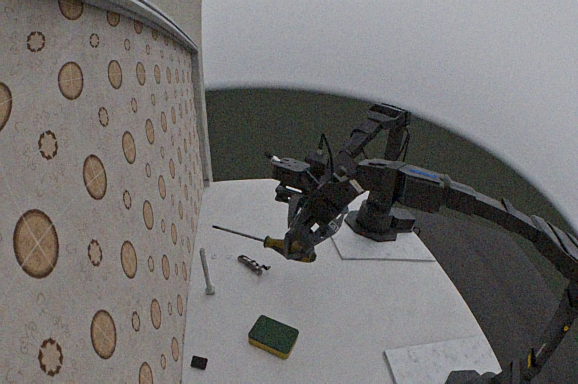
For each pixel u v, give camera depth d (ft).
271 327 1.700
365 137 1.555
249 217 2.736
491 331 4.658
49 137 0.329
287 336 1.659
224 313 1.902
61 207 0.453
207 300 1.978
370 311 1.930
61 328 0.479
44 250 0.410
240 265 2.226
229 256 2.304
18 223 0.313
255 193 3.136
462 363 1.600
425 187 0.669
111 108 0.575
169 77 1.152
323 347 1.732
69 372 0.494
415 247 2.470
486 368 1.560
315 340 1.765
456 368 1.576
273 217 2.740
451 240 6.951
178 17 1.194
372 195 2.384
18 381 0.320
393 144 1.776
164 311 1.343
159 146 1.196
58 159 0.394
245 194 3.116
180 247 1.804
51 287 0.444
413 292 2.077
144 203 1.042
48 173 0.372
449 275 5.785
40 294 0.405
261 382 1.578
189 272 2.118
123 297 0.839
